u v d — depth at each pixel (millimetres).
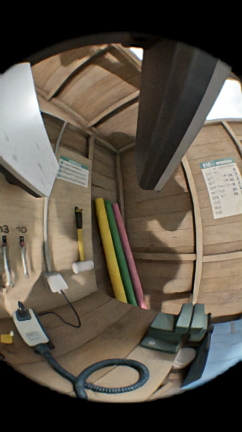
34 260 337
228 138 396
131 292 605
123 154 1003
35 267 333
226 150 432
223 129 403
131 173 932
